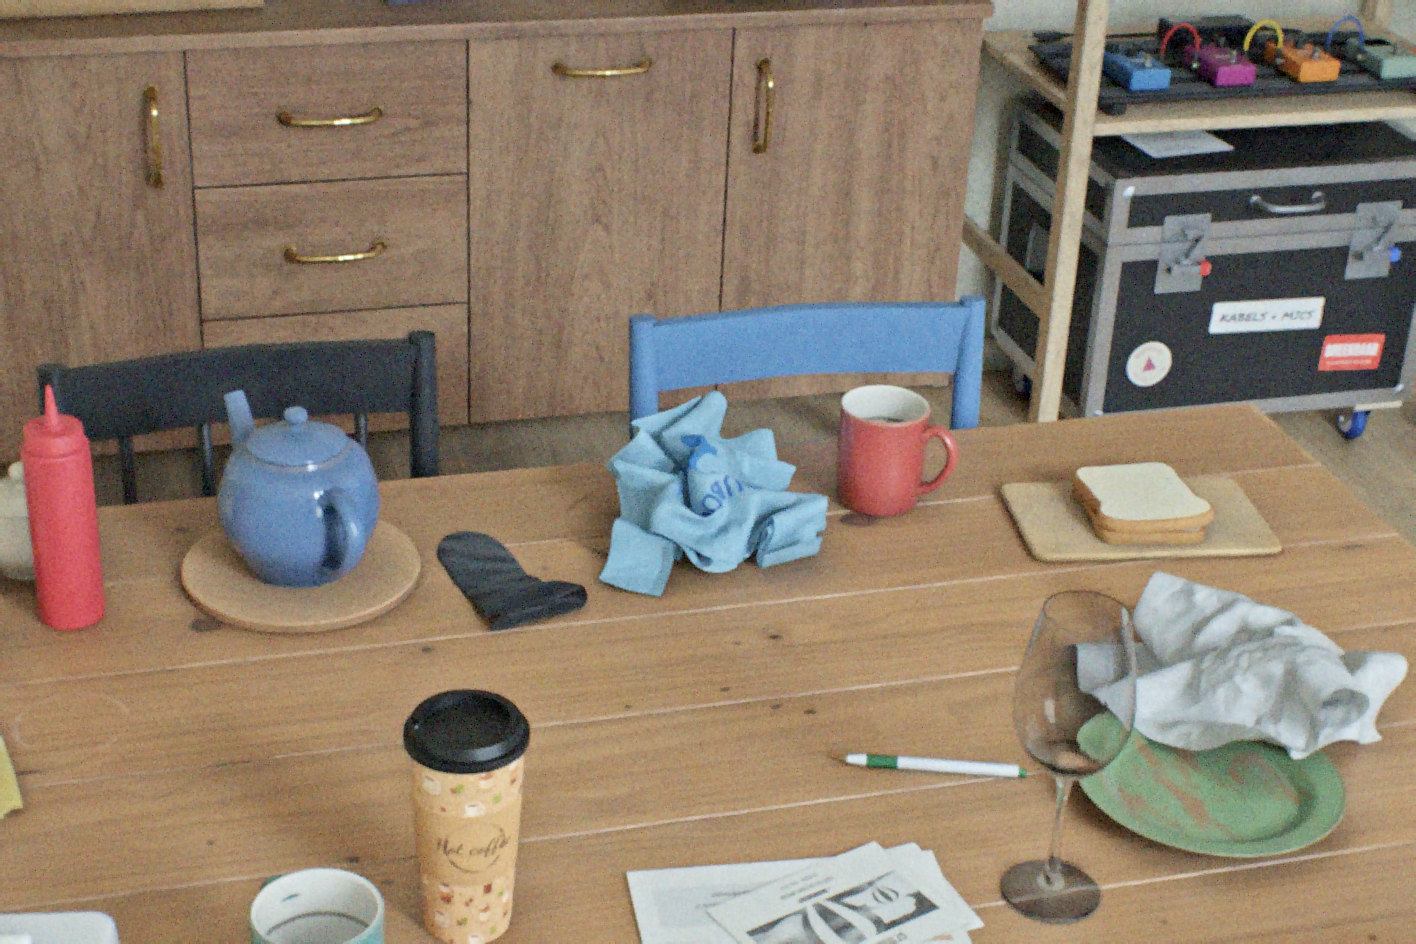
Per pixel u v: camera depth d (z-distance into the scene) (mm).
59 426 1801
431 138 3244
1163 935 1574
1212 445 2254
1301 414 4092
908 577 1997
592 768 1722
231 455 1906
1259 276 3714
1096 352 3693
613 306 3441
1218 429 2286
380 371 2184
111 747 1721
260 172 3199
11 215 3131
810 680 1843
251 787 1683
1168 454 2232
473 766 1452
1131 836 1674
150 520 2032
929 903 1588
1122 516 2046
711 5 3302
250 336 3305
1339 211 3699
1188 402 3789
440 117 3234
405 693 1802
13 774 1671
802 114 3383
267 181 3207
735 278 3476
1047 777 1736
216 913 1553
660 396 3533
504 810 1487
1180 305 3698
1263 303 3739
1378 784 1746
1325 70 3571
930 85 3418
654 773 1720
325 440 1893
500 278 3371
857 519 2088
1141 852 1657
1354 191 3689
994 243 3836
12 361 3225
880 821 1677
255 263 3257
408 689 1807
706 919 1565
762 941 1545
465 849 1489
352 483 1886
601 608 1930
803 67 3349
